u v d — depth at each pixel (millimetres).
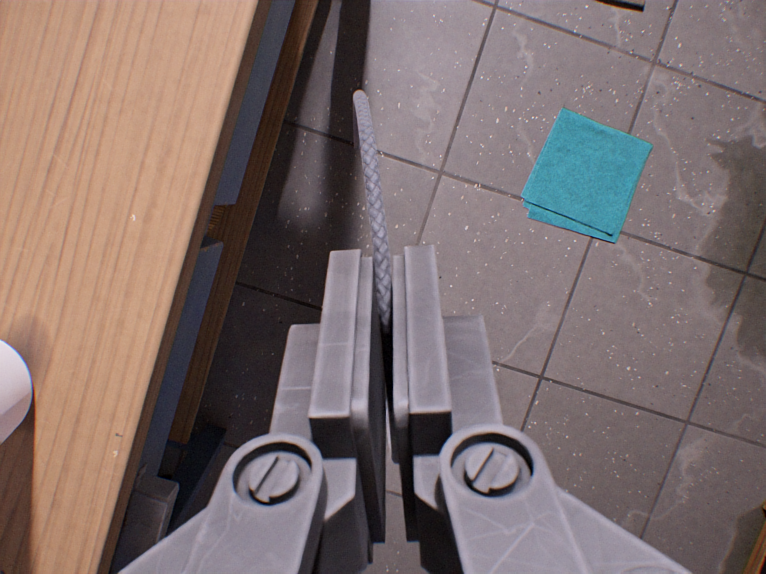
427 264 104
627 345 1221
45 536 353
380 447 100
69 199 328
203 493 1243
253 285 1191
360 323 95
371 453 85
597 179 1171
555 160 1164
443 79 1148
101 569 366
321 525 75
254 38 335
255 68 404
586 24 1140
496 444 79
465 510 70
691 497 1266
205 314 1075
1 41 317
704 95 1161
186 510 951
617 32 1143
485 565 64
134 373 341
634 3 1123
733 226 1195
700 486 1264
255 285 1191
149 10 317
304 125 1154
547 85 1153
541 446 1245
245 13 318
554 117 1161
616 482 1258
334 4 1127
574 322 1213
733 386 1237
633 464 1254
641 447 1250
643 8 1139
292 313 1199
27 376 331
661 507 1268
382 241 109
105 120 323
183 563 74
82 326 337
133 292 336
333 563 82
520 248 1192
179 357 452
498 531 67
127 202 329
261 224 1176
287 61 1023
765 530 1264
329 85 1145
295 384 96
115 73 320
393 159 1165
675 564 68
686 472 1259
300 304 1197
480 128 1161
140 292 336
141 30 318
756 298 1214
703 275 1206
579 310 1210
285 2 431
